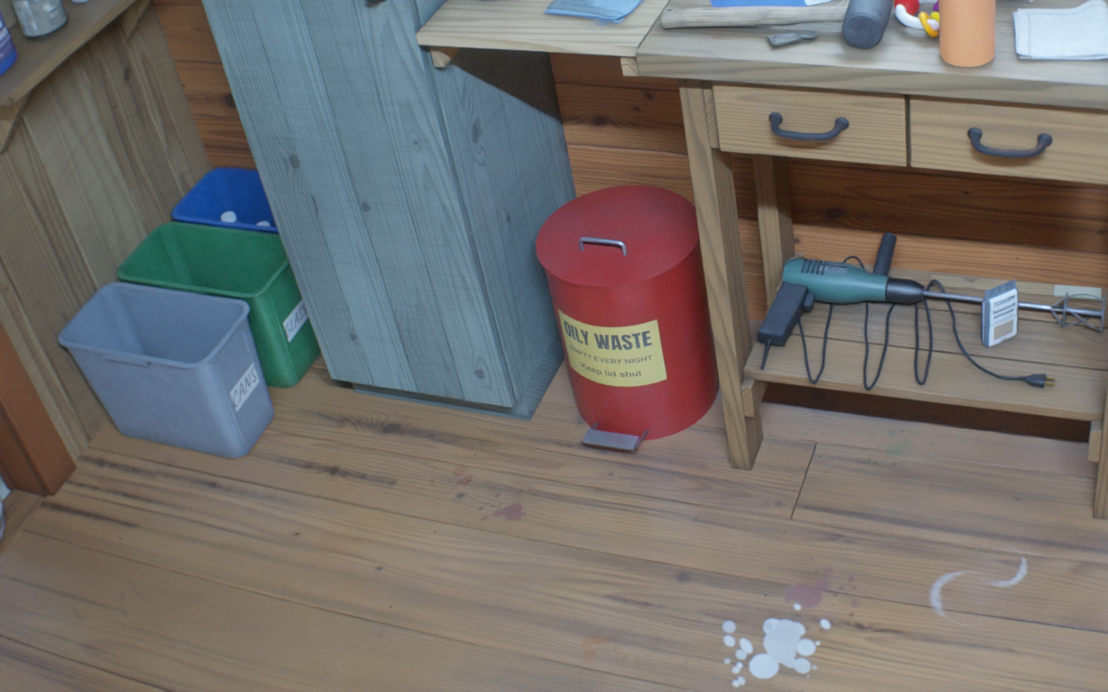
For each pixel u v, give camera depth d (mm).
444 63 2133
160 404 2578
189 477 2599
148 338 2734
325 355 2631
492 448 2596
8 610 2349
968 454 2469
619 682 2146
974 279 2495
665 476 2499
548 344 2688
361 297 2496
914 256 2610
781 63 1897
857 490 2427
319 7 2115
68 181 2585
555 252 2429
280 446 2649
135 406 2613
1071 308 2359
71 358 2634
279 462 2613
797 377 2343
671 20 1985
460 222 2307
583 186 2740
